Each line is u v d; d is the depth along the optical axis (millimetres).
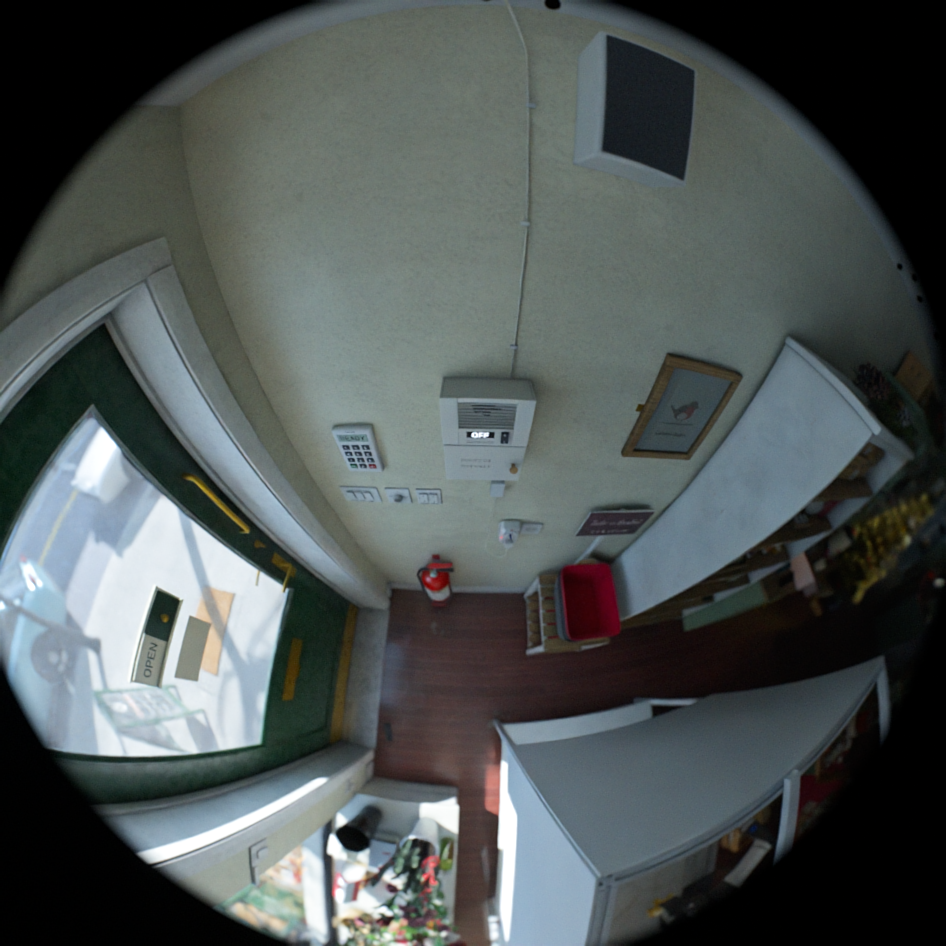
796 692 293
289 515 779
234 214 272
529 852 264
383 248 383
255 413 600
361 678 1485
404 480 911
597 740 659
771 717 271
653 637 1577
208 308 375
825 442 291
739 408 575
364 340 532
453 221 348
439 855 553
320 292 440
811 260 187
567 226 338
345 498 999
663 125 112
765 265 264
